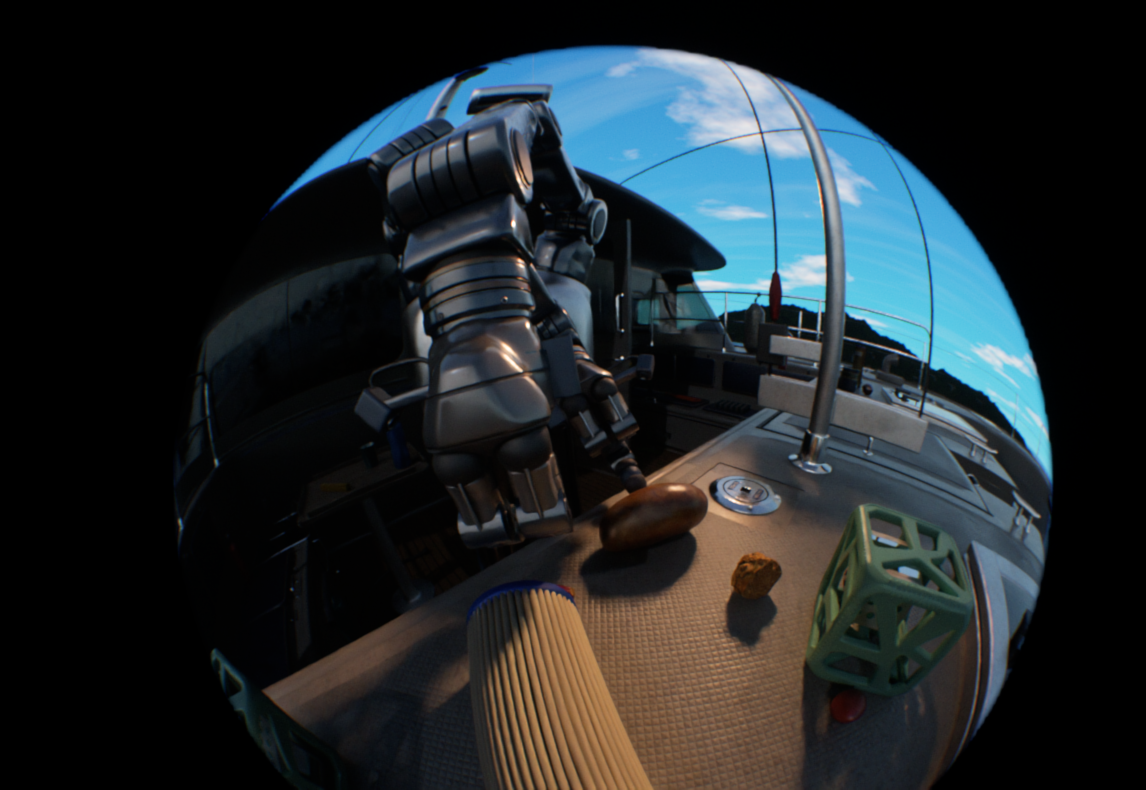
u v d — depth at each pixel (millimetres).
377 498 1769
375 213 841
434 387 104
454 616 204
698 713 142
